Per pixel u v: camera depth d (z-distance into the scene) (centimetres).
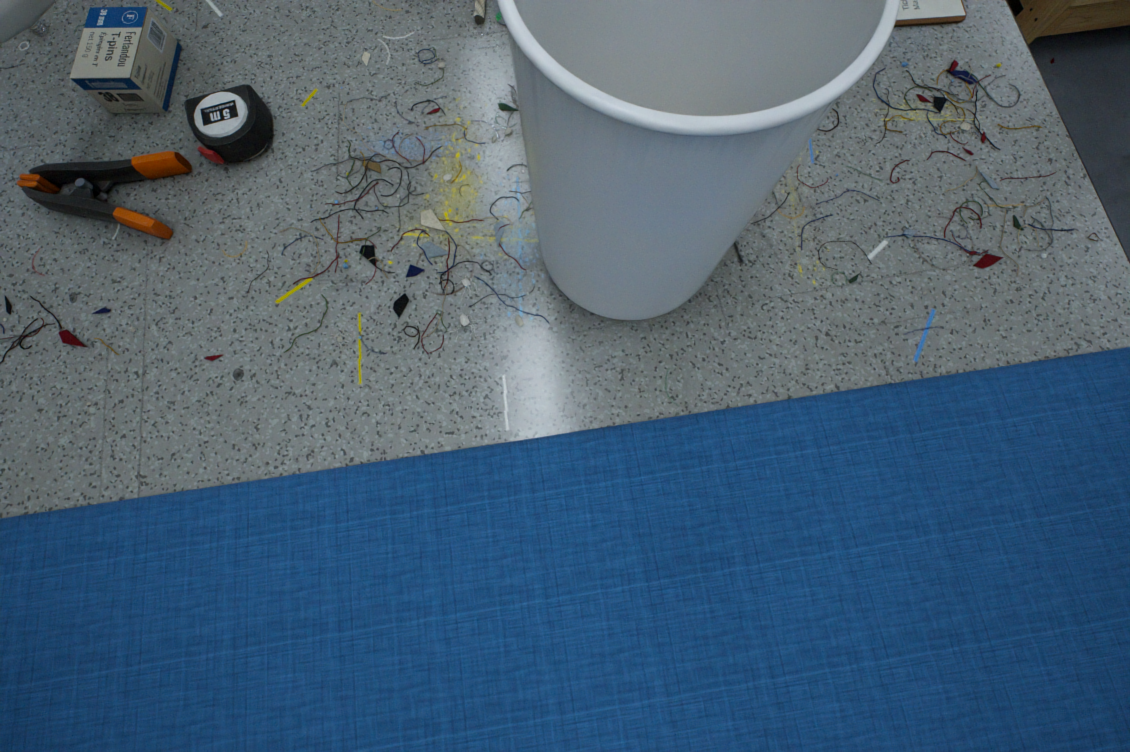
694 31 36.0
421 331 47.1
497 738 38.7
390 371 46.2
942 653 40.0
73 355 46.7
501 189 50.9
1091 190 50.7
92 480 43.8
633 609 40.9
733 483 43.4
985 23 56.0
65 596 41.3
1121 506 42.8
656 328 47.1
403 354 46.6
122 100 51.6
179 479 43.8
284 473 43.9
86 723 39.0
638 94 42.5
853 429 44.6
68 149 52.3
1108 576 41.4
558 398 45.5
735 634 40.4
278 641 40.4
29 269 48.9
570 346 46.7
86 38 49.9
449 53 55.2
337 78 54.4
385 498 43.2
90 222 50.1
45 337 47.1
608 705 39.2
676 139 21.8
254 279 48.4
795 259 48.9
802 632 40.5
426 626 40.7
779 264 48.7
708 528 42.5
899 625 40.6
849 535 42.3
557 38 33.7
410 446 44.5
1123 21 150.8
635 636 40.4
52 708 39.3
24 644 40.4
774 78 33.7
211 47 55.5
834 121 52.8
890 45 55.3
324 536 42.4
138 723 39.0
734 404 45.3
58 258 49.2
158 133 52.7
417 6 56.9
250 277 48.6
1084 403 45.1
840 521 42.6
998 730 38.7
